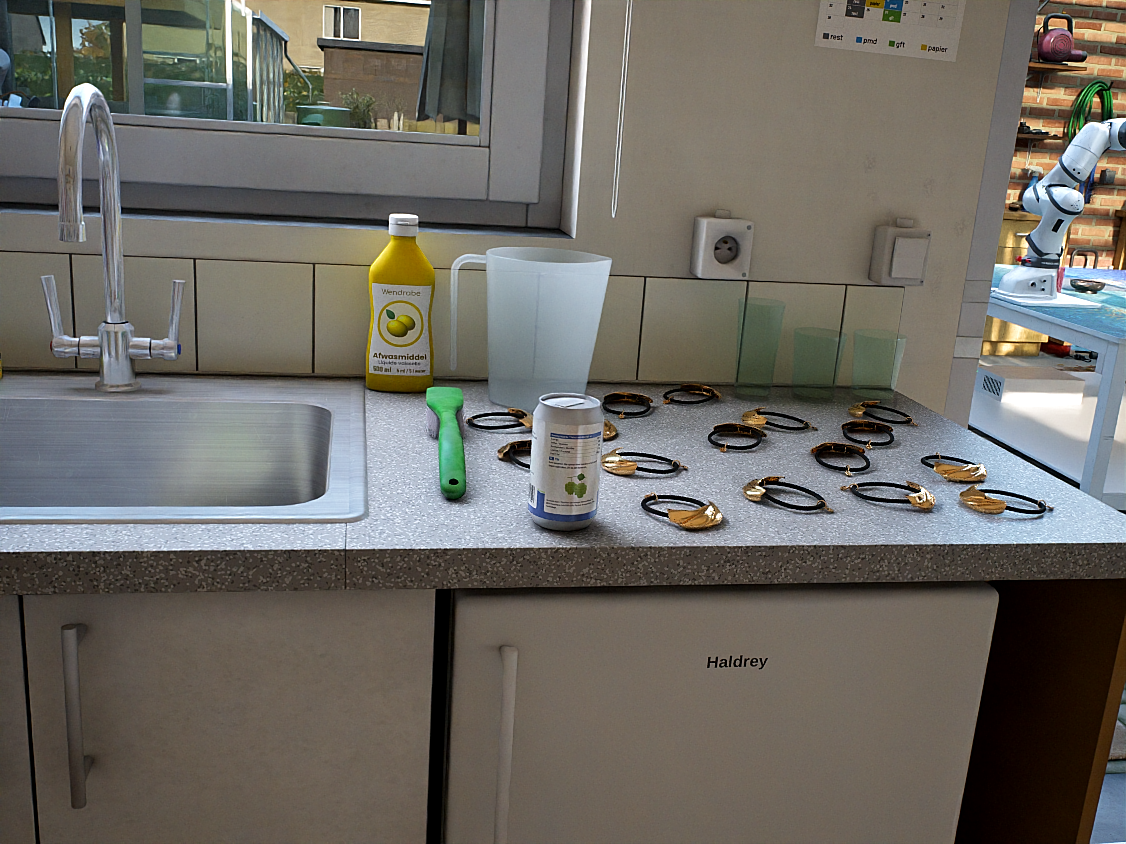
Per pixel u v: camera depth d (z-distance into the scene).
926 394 1.677
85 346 1.337
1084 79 6.828
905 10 1.510
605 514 1.055
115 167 1.293
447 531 0.986
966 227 1.615
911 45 1.525
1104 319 3.645
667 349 1.576
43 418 1.314
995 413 4.365
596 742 1.054
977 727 1.386
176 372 1.457
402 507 1.037
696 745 1.075
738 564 1.004
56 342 1.331
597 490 1.010
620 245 1.529
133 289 1.423
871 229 1.589
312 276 1.460
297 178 1.519
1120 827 2.153
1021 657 1.297
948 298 1.640
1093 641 1.173
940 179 1.587
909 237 1.558
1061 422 4.294
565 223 1.587
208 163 1.493
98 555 0.896
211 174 1.498
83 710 0.969
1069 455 3.843
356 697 1.012
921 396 1.677
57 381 1.378
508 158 1.563
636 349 1.568
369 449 1.202
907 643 1.087
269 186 1.515
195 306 1.445
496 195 1.574
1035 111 6.829
